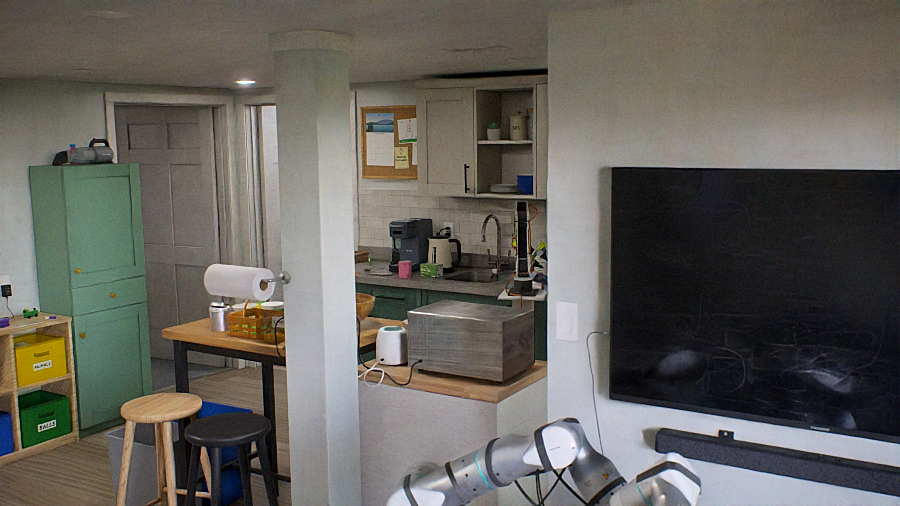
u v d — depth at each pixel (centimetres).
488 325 312.7
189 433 315.0
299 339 303.9
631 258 238.7
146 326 548.1
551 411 267.0
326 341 299.0
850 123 214.1
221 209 651.0
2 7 227.1
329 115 293.4
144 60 392.5
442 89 513.7
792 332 219.0
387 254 585.6
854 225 208.6
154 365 677.5
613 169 238.3
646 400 241.5
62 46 327.0
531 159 522.3
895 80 208.0
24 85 505.3
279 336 344.8
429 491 210.3
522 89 506.9
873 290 208.1
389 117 573.5
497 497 310.1
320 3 227.6
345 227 304.3
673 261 232.7
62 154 507.0
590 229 253.1
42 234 509.6
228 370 660.3
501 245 542.7
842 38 212.8
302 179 294.4
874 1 208.2
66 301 505.5
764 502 236.4
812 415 218.9
